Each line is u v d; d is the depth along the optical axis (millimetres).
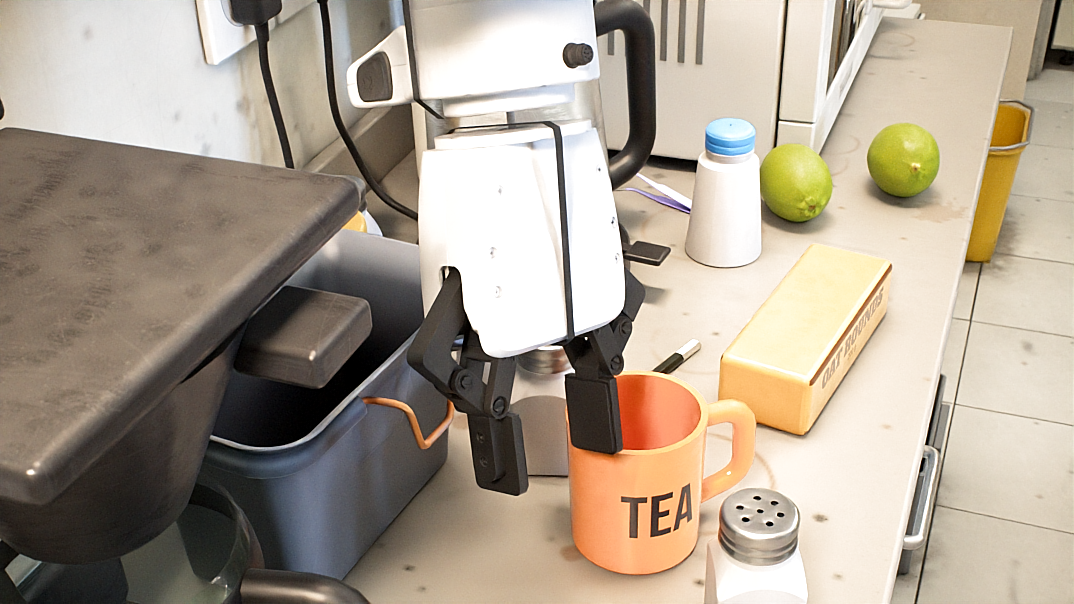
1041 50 3609
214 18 911
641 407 761
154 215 453
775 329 863
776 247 1052
